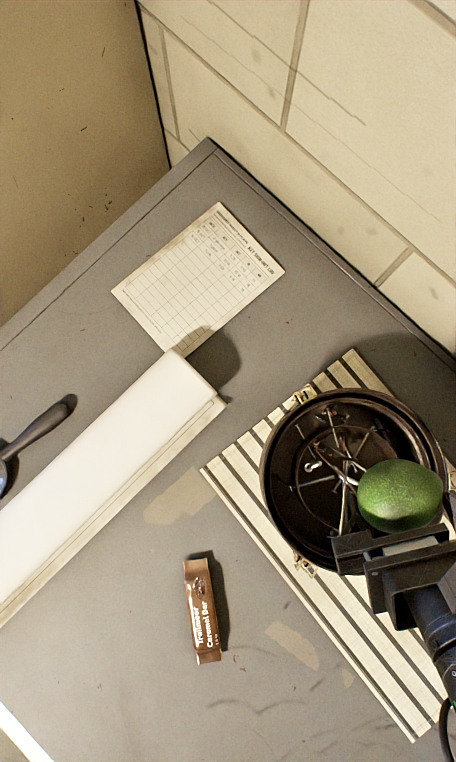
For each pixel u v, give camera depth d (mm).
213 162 618
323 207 549
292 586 544
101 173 683
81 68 519
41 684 535
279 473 557
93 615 545
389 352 584
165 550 554
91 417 575
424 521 352
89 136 607
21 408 576
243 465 562
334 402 527
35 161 569
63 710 532
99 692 534
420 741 526
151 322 586
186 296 590
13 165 548
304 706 531
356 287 595
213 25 449
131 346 586
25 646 541
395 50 325
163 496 562
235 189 613
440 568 307
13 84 470
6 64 449
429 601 300
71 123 567
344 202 510
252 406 576
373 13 316
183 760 525
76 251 788
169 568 551
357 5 320
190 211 609
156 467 557
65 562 539
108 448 517
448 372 580
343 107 403
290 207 610
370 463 559
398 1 297
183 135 687
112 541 556
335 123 426
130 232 606
